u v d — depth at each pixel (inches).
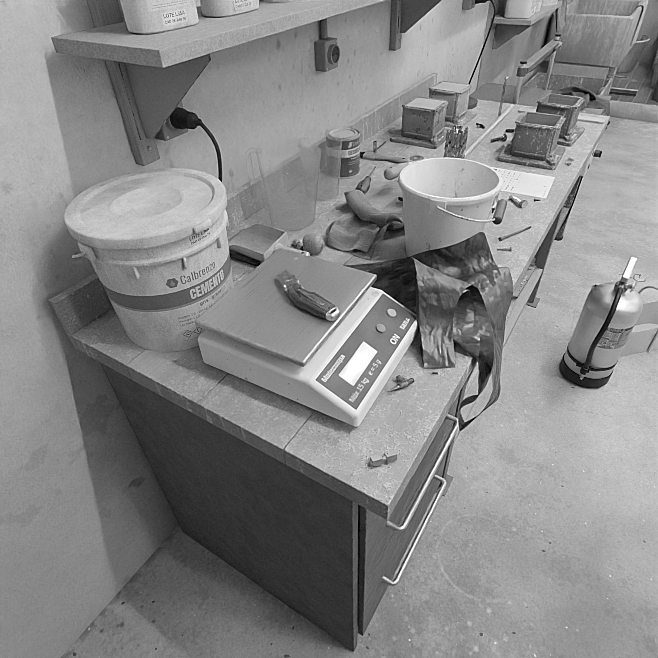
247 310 31.13
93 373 41.32
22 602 42.89
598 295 66.76
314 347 28.29
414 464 27.66
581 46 134.07
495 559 55.49
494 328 35.89
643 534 57.09
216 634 50.64
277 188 52.23
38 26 29.31
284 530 39.31
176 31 29.05
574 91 90.04
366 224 47.72
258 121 48.55
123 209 31.05
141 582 54.88
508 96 91.20
